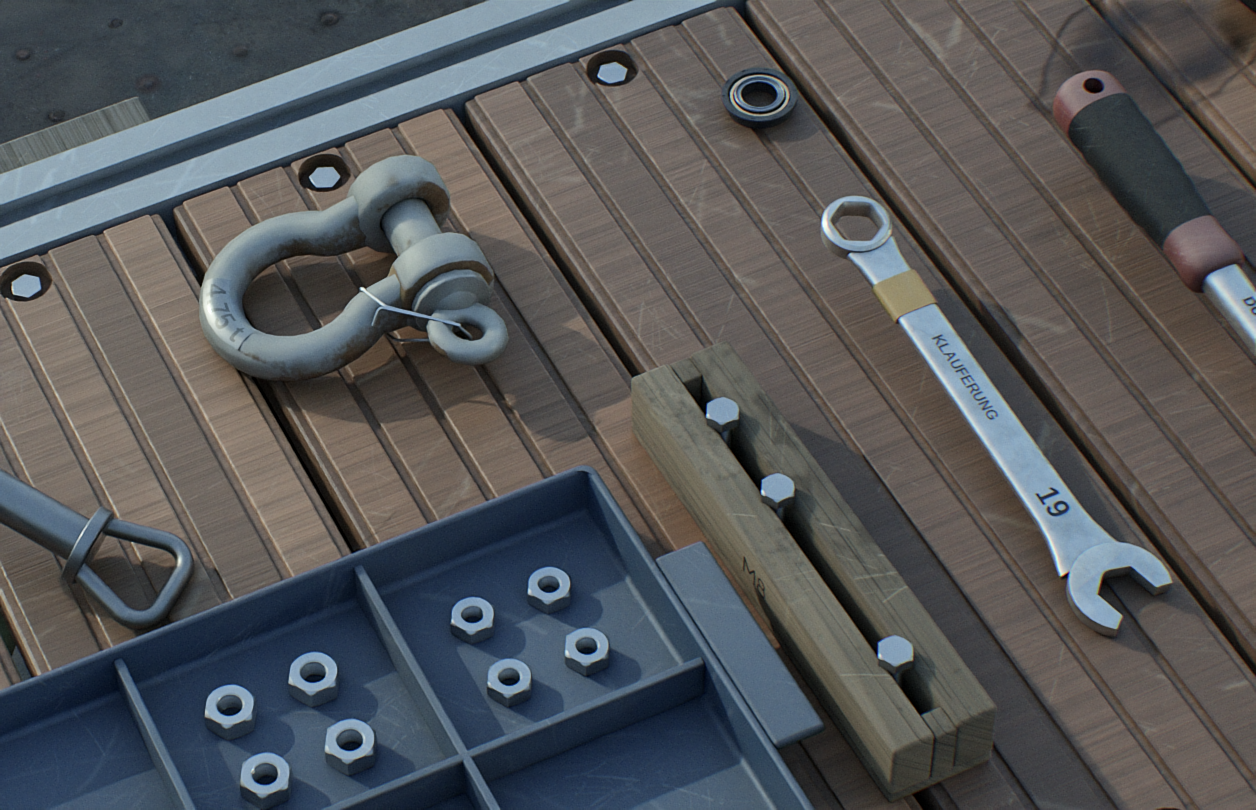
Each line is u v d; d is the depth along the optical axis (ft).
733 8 5.249
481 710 4.394
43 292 5.002
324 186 5.072
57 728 4.432
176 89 8.755
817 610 4.328
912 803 4.267
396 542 4.481
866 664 4.267
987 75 5.094
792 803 4.189
